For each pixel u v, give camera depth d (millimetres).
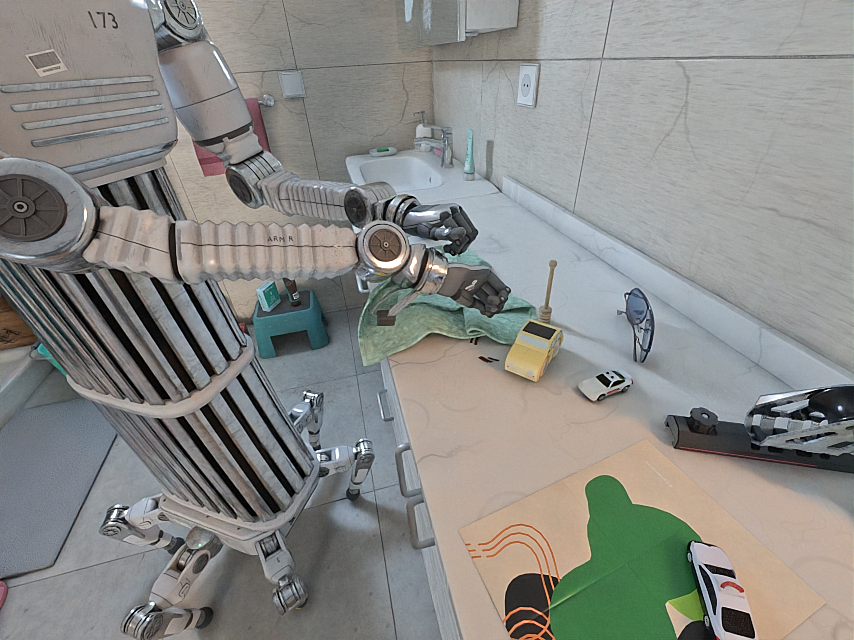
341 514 1230
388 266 446
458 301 533
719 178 526
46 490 1344
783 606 290
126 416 763
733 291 536
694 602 294
